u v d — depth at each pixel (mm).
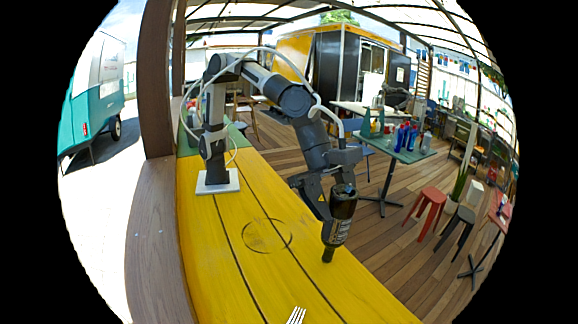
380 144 1784
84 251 874
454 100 4231
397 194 2341
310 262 431
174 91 2324
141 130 680
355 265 418
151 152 738
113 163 2625
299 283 377
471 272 935
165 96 681
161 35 559
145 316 186
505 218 615
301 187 354
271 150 3387
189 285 336
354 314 297
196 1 2526
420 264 1325
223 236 487
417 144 1892
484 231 1428
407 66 3973
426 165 3164
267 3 3376
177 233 423
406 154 1608
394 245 1584
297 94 377
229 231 506
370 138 1894
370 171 2881
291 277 391
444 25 2204
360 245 1620
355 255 1519
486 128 3375
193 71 9776
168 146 768
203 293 326
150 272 292
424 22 2741
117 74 3482
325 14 10718
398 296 1081
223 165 678
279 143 3684
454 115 4360
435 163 3269
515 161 1874
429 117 5044
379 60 4665
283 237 502
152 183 582
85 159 2622
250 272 396
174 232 412
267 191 687
